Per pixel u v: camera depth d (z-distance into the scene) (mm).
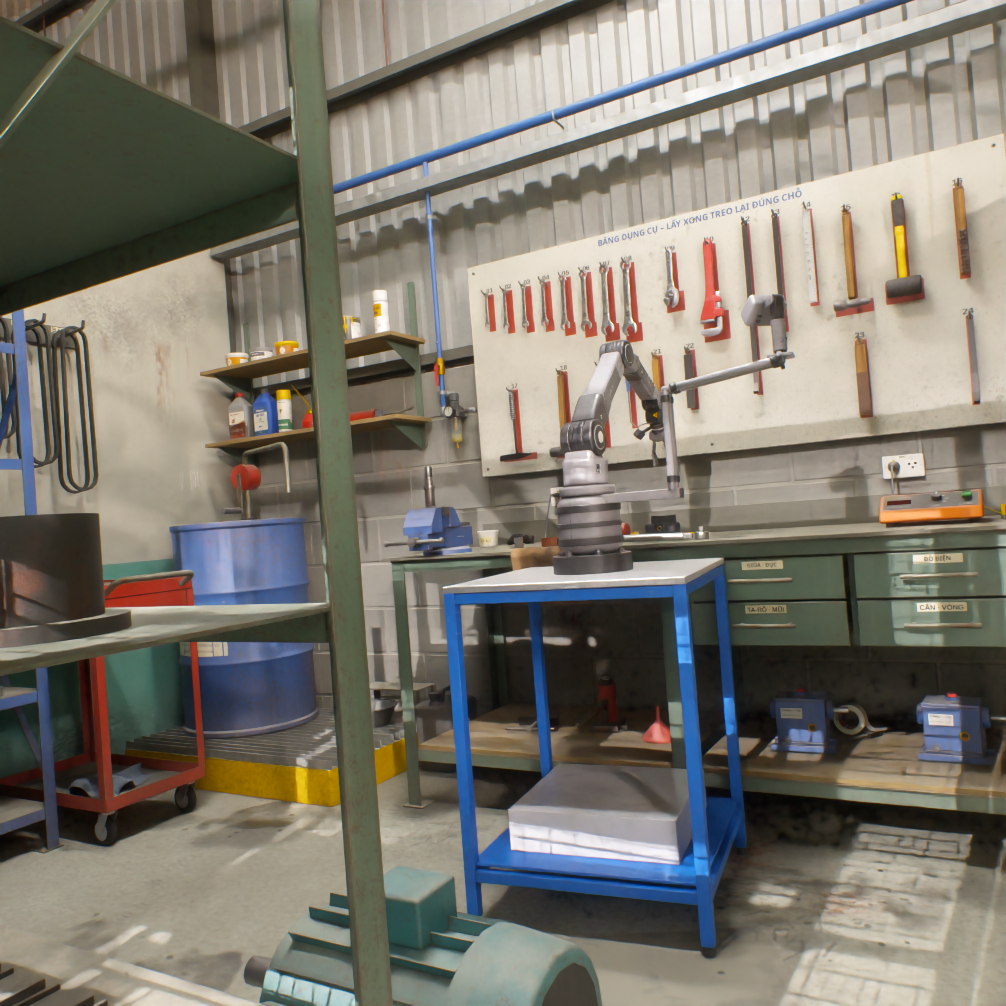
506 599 1966
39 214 786
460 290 3685
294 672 3584
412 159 3576
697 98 2946
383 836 2657
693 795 1804
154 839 2788
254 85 4266
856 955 1767
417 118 3802
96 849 2736
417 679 3720
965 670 2668
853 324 2750
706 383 2055
